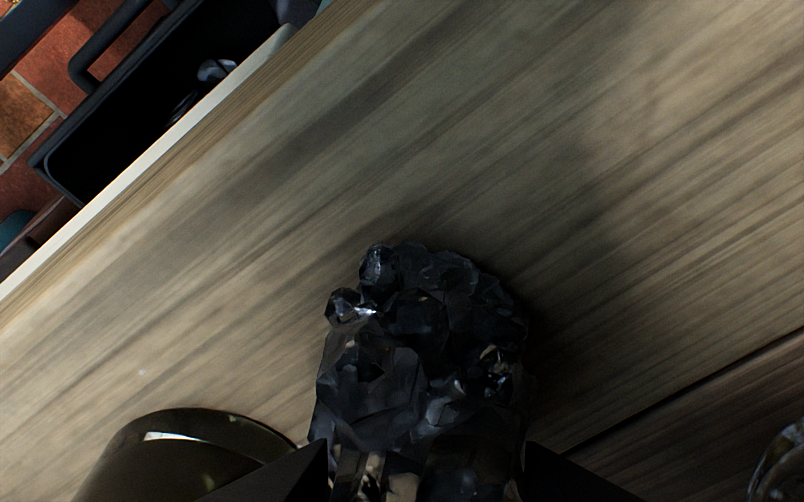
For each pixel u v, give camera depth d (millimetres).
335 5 232
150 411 274
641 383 247
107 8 1178
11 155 1312
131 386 269
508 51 203
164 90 1152
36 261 456
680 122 207
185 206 234
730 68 199
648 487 267
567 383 250
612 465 264
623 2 194
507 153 216
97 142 1032
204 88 1133
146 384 268
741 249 222
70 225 456
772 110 203
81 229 285
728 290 229
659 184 216
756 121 205
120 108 1083
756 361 240
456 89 209
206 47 1150
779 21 193
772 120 204
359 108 214
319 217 231
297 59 221
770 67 198
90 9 1181
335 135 219
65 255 273
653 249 225
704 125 207
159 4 1167
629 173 215
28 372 271
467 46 203
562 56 202
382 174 223
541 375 249
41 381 272
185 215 236
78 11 1184
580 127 210
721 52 198
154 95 1135
